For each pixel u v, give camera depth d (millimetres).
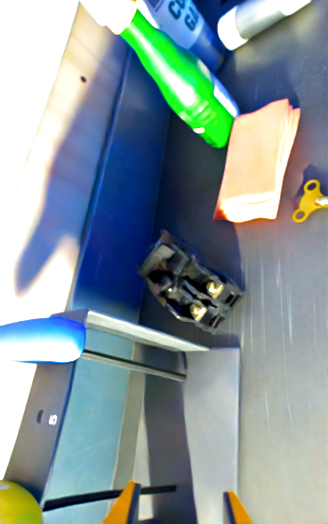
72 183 391
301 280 278
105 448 332
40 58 350
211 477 264
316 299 264
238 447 260
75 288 346
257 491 243
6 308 309
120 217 411
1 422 288
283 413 249
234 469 254
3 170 295
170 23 432
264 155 330
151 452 310
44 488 184
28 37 346
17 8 345
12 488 183
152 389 337
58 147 388
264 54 427
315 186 303
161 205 455
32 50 345
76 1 407
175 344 299
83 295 350
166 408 317
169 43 337
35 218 348
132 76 487
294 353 260
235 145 366
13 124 312
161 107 522
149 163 473
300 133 338
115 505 106
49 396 214
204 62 474
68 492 300
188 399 304
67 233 372
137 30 323
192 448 283
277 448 243
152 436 315
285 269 292
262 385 267
